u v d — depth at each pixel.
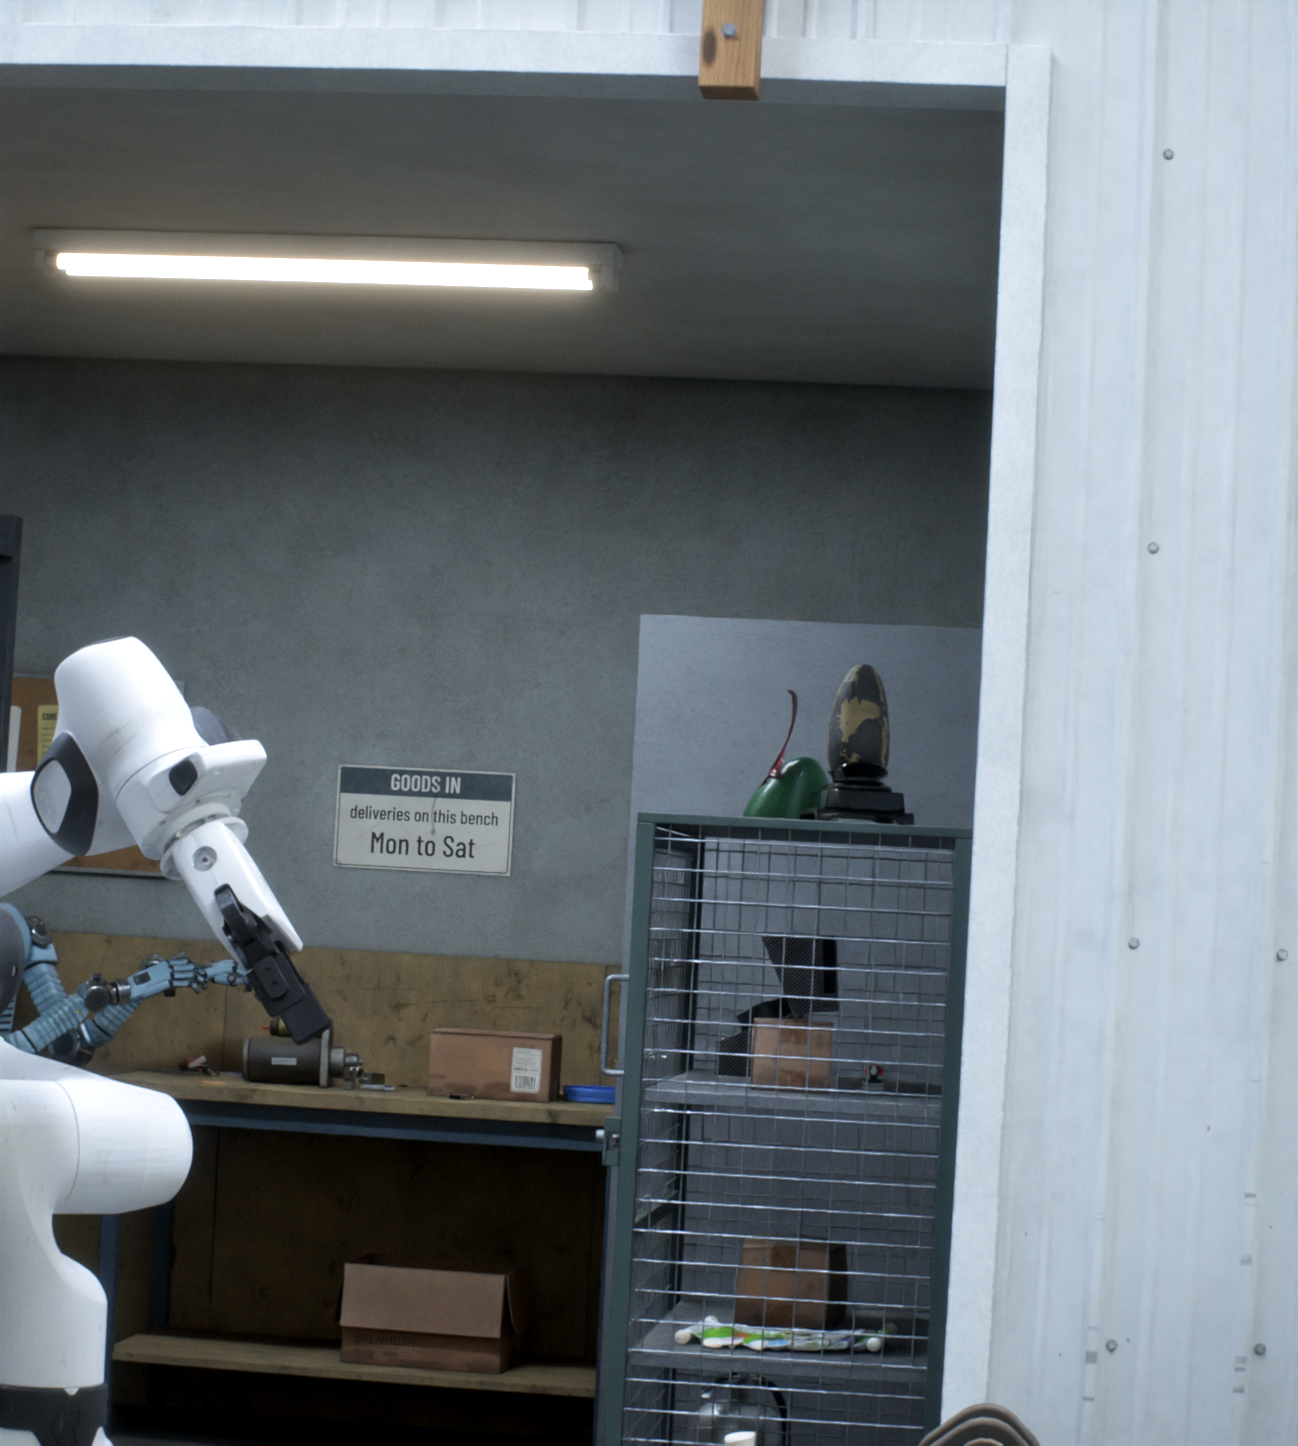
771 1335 6.068
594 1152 8.873
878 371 8.685
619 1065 8.030
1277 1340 5.309
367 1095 8.337
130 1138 2.883
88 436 9.146
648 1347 5.914
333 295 7.999
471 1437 8.826
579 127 6.120
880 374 8.731
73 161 6.619
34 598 9.136
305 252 7.250
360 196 6.834
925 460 8.896
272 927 2.698
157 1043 9.017
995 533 5.410
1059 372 5.437
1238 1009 5.347
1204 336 5.415
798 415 8.939
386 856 8.985
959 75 5.460
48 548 9.140
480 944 8.948
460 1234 8.899
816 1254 6.270
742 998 7.998
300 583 9.058
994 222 6.746
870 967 7.960
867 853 7.977
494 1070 8.461
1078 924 5.383
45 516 9.146
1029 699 5.408
